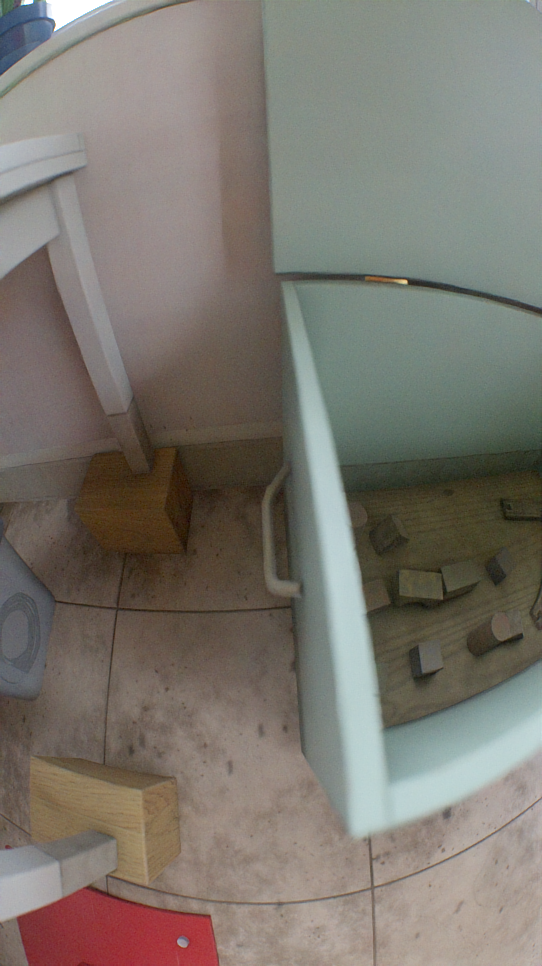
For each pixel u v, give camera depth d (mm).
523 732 79
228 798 335
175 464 537
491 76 132
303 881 249
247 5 137
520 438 508
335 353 380
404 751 142
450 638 410
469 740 104
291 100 195
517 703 129
